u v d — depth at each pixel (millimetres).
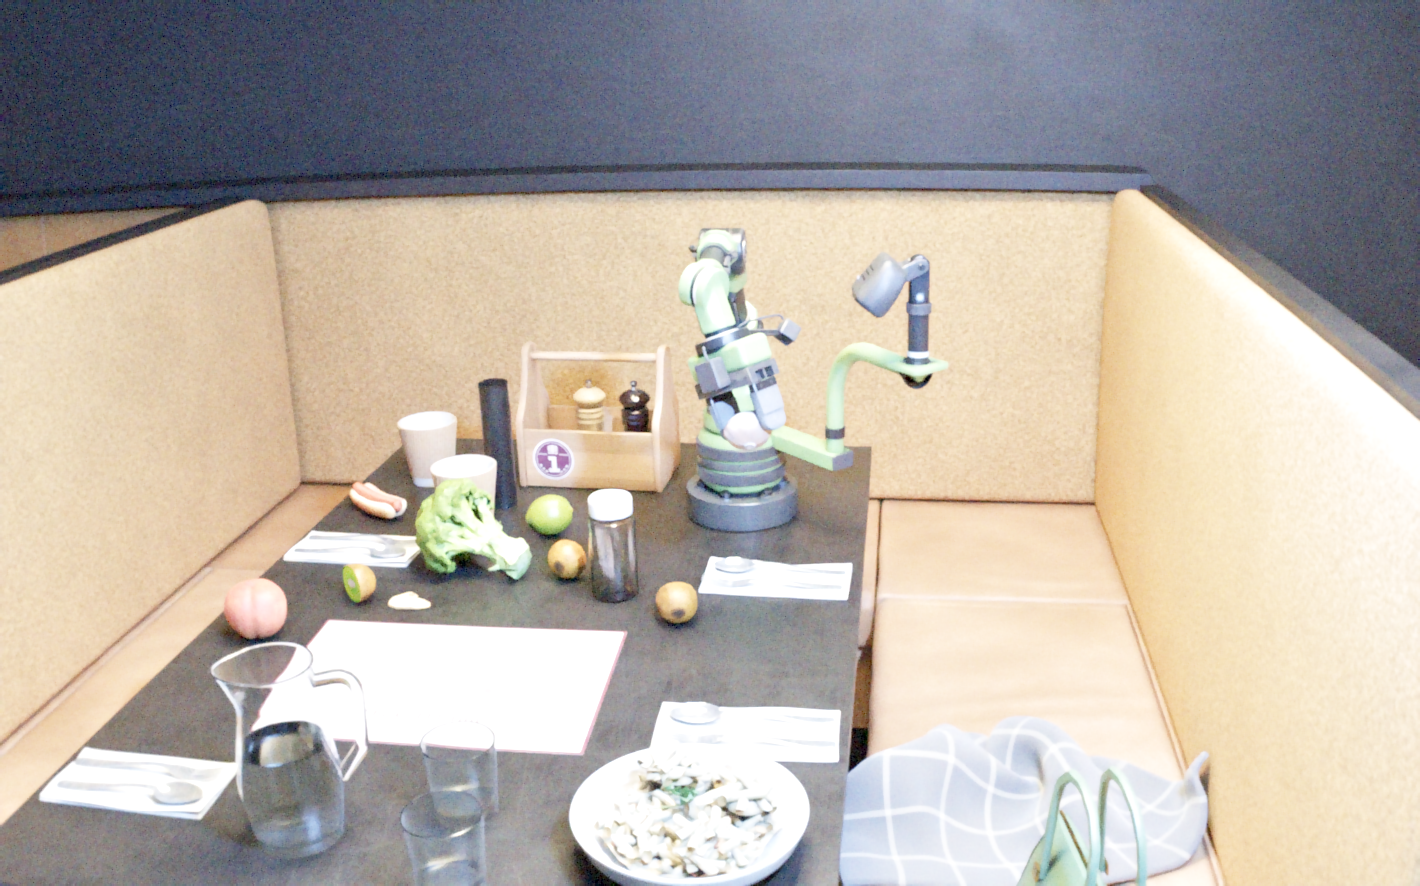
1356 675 1097
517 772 1363
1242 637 1505
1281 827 1298
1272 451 1412
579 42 2738
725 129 2754
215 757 1393
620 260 2777
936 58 2634
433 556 1806
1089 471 2774
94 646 2210
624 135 2793
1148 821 1694
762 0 2649
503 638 1661
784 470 2012
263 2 2809
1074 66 2592
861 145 2721
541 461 2175
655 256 2762
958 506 2849
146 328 2357
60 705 2089
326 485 3105
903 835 1681
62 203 2900
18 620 1982
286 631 1693
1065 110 2626
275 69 2859
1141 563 2185
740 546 1925
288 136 2909
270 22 2823
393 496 2083
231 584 2559
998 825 1711
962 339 2713
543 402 2265
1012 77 2621
